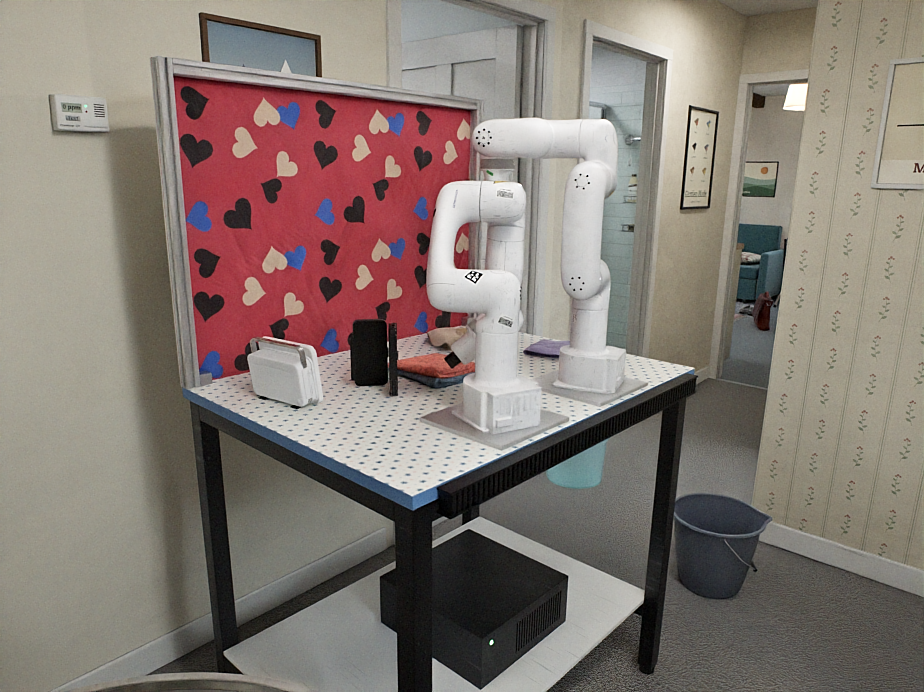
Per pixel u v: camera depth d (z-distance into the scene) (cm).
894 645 201.4
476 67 290.1
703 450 348.8
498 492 109.5
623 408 138.4
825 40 215.1
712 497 239.2
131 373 169.0
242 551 204.4
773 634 206.2
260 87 148.8
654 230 371.3
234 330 155.2
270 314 161.5
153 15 157.3
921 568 224.6
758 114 808.8
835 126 217.8
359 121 170.2
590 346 145.7
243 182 150.1
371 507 108.0
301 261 165.3
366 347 148.1
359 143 171.5
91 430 164.0
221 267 150.0
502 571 173.7
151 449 176.6
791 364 241.2
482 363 123.3
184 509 187.0
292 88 153.5
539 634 166.5
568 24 280.4
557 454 120.8
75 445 161.8
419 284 196.6
